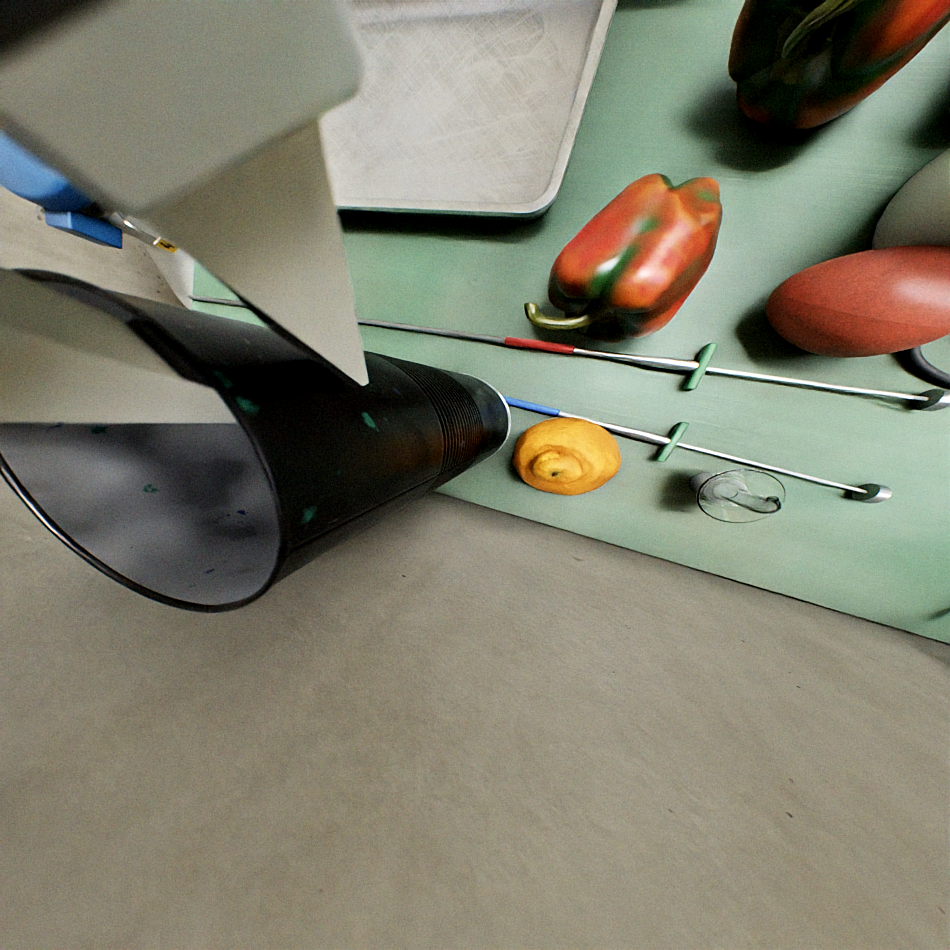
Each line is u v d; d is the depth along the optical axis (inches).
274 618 4.12
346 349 2.39
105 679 2.98
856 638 7.42
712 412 8.18
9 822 2.04
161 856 2.05
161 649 3.38
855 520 8.00
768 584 8.93
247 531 4.78
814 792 3.48
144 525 4.10
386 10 7.55
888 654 7.01
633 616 6.15
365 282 9.60
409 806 2.58
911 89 5.97
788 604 8.49
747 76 5.86
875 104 6.13
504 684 3.94
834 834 3.11
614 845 2.63
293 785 2.54
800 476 7.78
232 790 2.43
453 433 5.23
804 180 6.64
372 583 5.30
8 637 3.14
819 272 5.83
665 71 6.75
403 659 3.96
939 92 5.89
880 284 5.25
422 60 7.66
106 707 2.76
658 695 4.33
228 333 2.42
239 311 11.01
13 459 3.36
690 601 7.34
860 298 5.44
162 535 4.13
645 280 5.43
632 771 3.26
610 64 6.94
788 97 5.76
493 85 7.43
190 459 4.89
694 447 8.23
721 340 7.73
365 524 3.70
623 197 5.58
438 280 9.05
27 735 2.47
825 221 6.72
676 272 5.42
